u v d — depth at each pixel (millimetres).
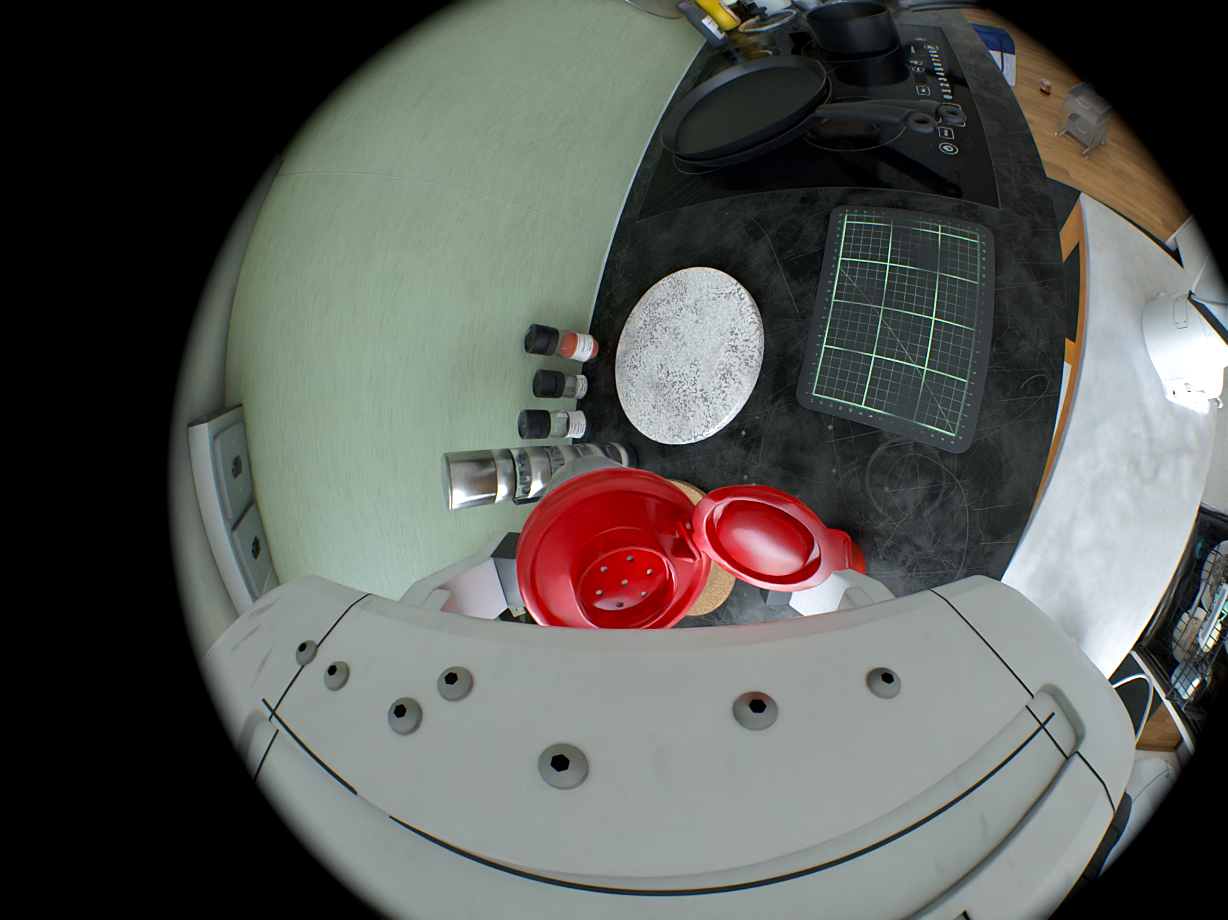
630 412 407
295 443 128
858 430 266
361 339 180
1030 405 169
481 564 64
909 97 120
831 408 275
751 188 277
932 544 236
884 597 68
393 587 290
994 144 94
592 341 431
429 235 194
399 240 162
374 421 231
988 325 178
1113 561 179
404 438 277
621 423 443
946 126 118
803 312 277
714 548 76
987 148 103
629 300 410
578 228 367
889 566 261
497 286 313
